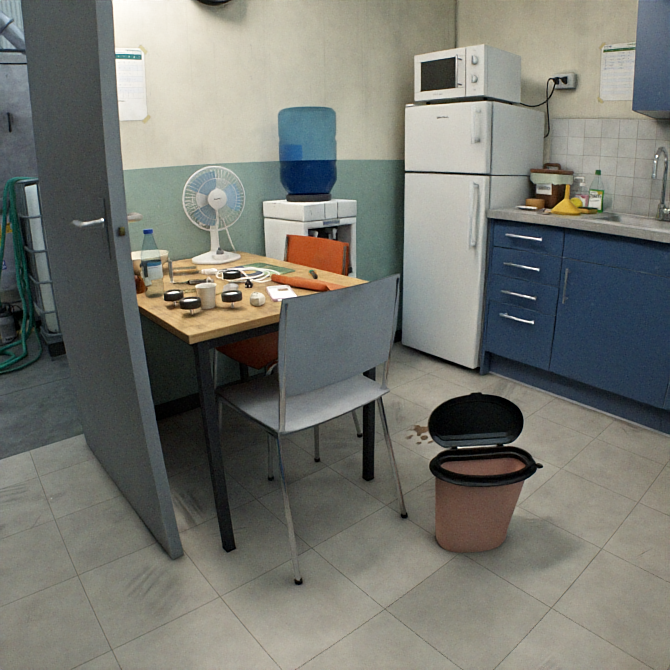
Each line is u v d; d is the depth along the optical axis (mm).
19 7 6221
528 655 1112
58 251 1647
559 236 2209
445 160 2542
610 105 2350
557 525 1573
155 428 1316
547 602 1269
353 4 2397
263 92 2228
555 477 1832
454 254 2652
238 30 2057
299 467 1957
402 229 3061
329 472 1923
